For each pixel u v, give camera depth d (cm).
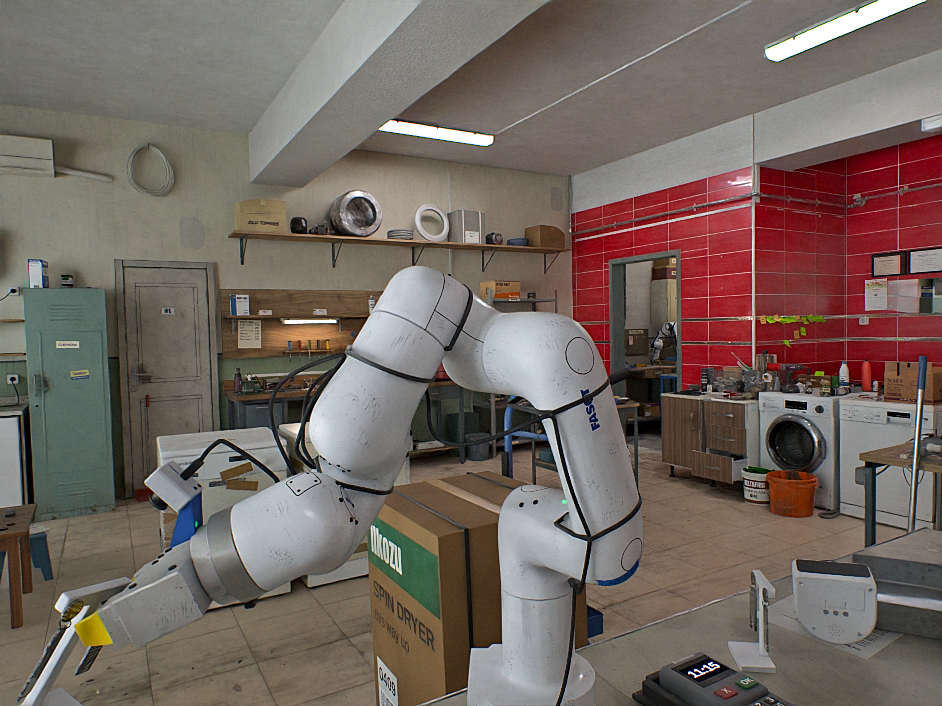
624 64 457.5
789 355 607.8
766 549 391.7
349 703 239.4
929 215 585.5
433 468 642.7
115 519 488.4
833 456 461.4
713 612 100.1
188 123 563.0
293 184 612.0
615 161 725.6
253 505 50.7
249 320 602.9
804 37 407.8
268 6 365.0
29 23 378.3
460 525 175.5
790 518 452.3
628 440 774.1
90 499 501.6
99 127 539.4
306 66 428.6
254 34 398.7
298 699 242.7
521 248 722.3
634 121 585.9
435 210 682.7
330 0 360.0
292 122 464.7
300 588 348.2
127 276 549.9
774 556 379.6
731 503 493.3
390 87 373.9
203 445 322.8
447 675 171.7
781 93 522.8
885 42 431.1
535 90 503.7
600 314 758.2
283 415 567.0
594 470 55.3
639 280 860.7
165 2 358.0
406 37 310.6
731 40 422.7
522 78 478.9
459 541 172.8
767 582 83.9
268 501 50.5
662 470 610.5
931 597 102.8
